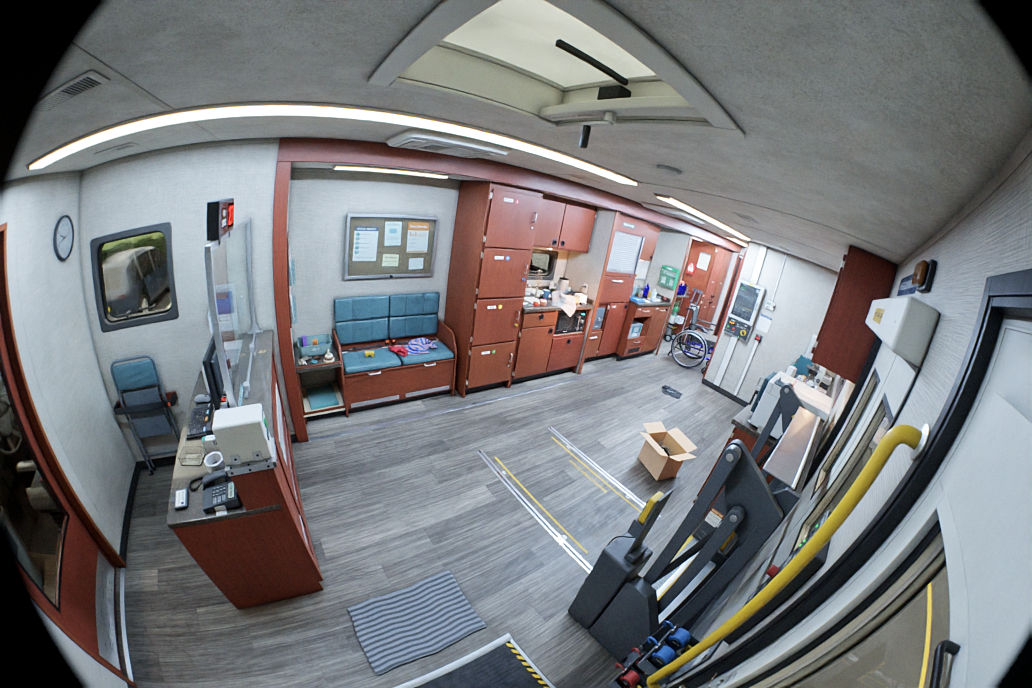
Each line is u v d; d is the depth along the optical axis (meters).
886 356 0.978
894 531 0.289
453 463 2.493
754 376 4.143
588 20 0.334
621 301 4.514
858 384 1.313
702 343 4.974
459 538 1.892
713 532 0.983
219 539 0.856
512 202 2.722
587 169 1.830
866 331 1.313
